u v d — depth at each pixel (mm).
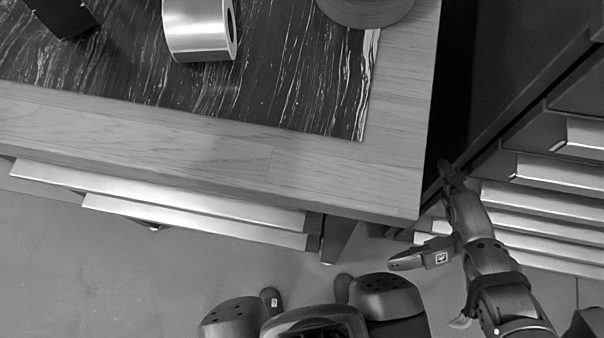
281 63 417
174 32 364
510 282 401
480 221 474
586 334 141
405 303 520
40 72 420
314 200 371
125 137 396
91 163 404
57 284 1229
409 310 515
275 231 770
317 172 379
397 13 417
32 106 410
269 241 764
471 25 672
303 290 1206
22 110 409
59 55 426
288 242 763
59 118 404
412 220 365
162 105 403
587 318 140
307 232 751
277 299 1178
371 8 398
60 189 1106
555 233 707
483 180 624
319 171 379
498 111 482
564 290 1190
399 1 399
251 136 393
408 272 1217
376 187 372
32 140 397
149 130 398
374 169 378
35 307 1208
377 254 1237
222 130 396
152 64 420
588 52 389
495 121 491
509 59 477
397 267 495
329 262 1172
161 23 438
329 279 1215
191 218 783
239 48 424
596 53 343
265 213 578
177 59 389
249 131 395
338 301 1171
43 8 351
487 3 606
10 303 1214
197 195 589
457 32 762
